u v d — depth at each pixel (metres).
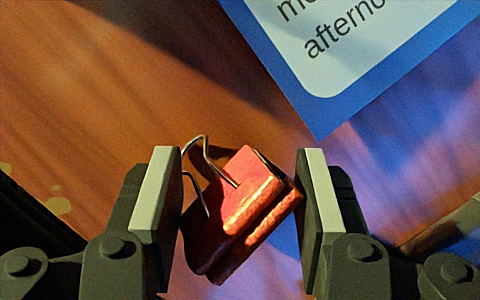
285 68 0.125
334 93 0.129
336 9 0.123
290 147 0.138
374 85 0.131
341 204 0.103
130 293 0.073
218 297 0.151
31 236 0.415
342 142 0.140
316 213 0.094
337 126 0.132
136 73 0.124
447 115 0.144
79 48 0.120
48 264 0.078
